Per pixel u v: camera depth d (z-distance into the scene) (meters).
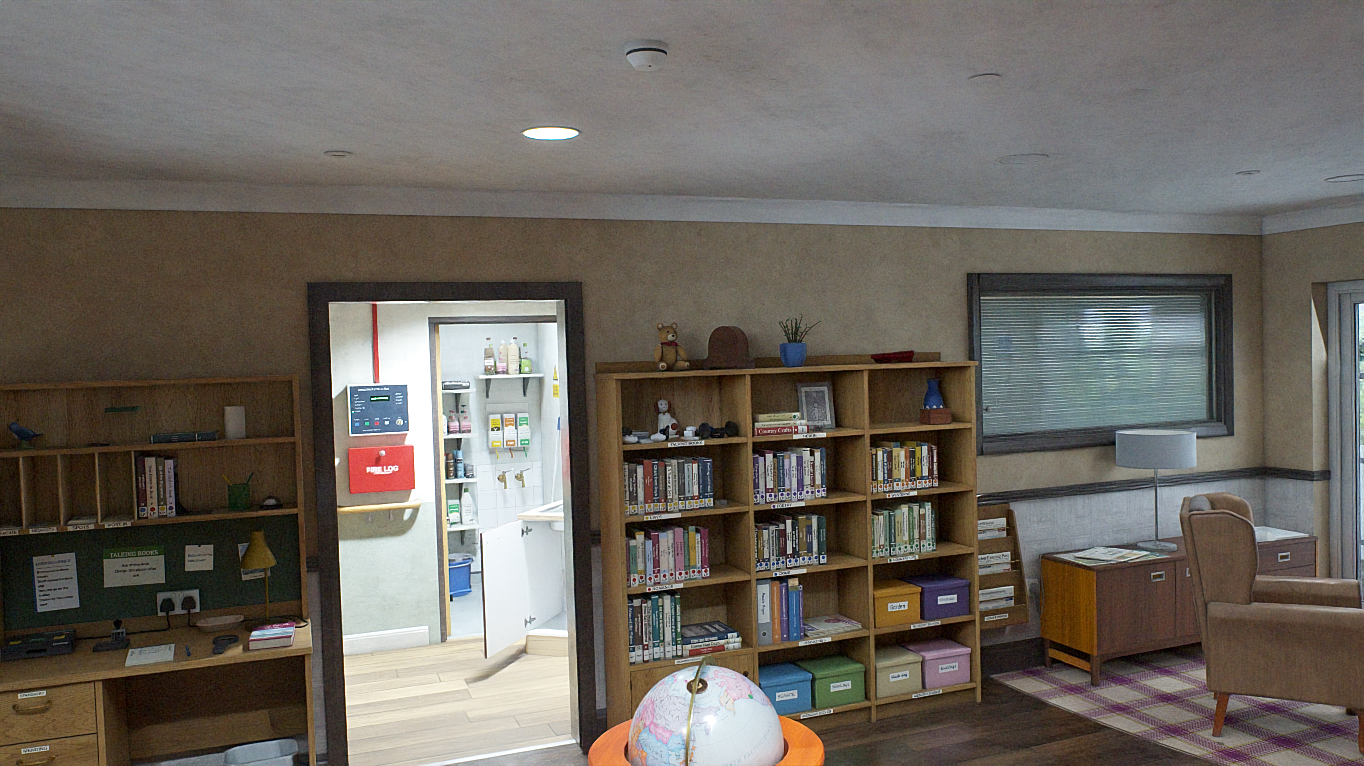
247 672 4.010
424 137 3.264
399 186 4.151
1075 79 2.783
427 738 4.756
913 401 5.189
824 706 4.725
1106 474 5.714
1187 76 2.780
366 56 2.385
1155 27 2.338
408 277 4.285
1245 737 4.440
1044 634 5.498
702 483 4.489
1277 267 6.043
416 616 6.322
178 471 3.944
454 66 2.490
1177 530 5.922
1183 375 6.009
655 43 2.332
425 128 3.139
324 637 4.170
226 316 4.028
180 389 3.941
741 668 4.537
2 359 3.747
